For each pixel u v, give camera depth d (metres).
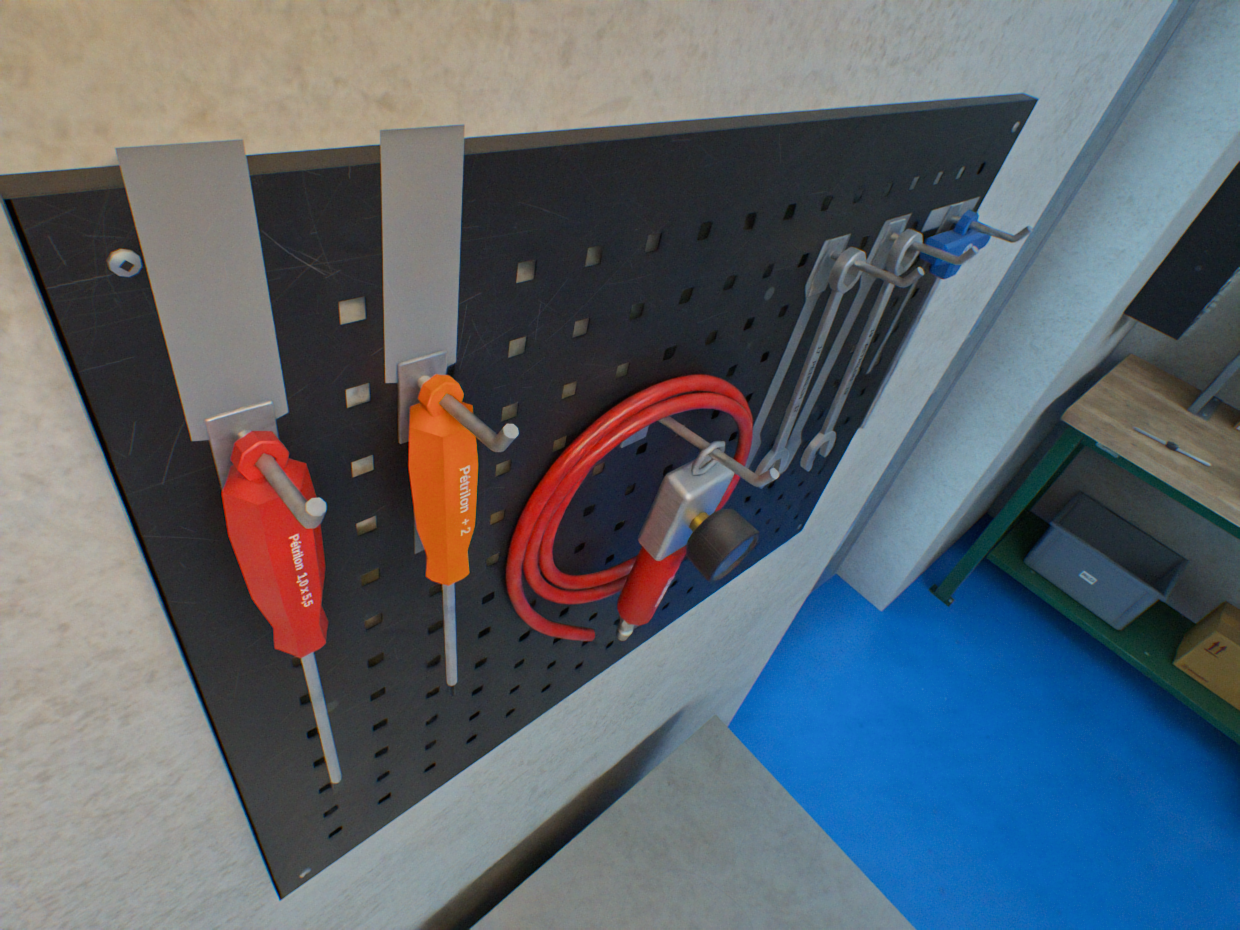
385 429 0.291
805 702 2.184
